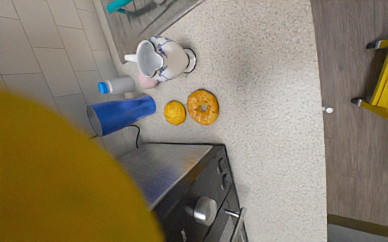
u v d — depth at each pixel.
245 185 0.338
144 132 0.537
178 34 0.308
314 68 0.194
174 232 0.173
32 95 0.328
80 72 0.420
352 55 0.717
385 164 0.771
